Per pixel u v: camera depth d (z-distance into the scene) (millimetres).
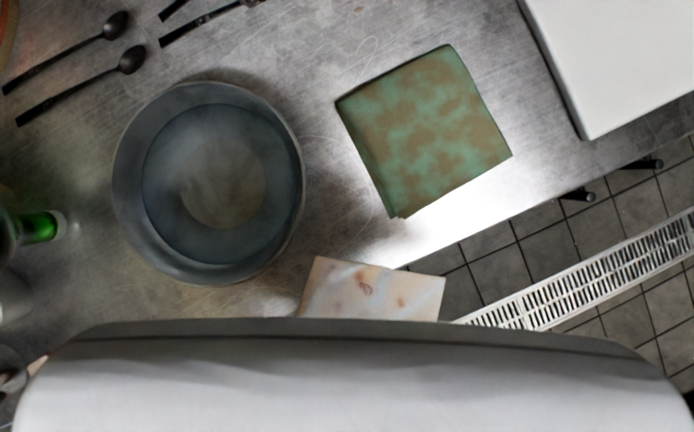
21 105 382
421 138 363
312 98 373
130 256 390
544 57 363
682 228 1213
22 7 373
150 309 394
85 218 389
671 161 1187
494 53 364
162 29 371
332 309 192
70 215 389
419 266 1240
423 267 1240
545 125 368
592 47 343
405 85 346
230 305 391
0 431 1343
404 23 364
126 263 391
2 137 385
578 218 1212
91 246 391
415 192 370
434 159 367
